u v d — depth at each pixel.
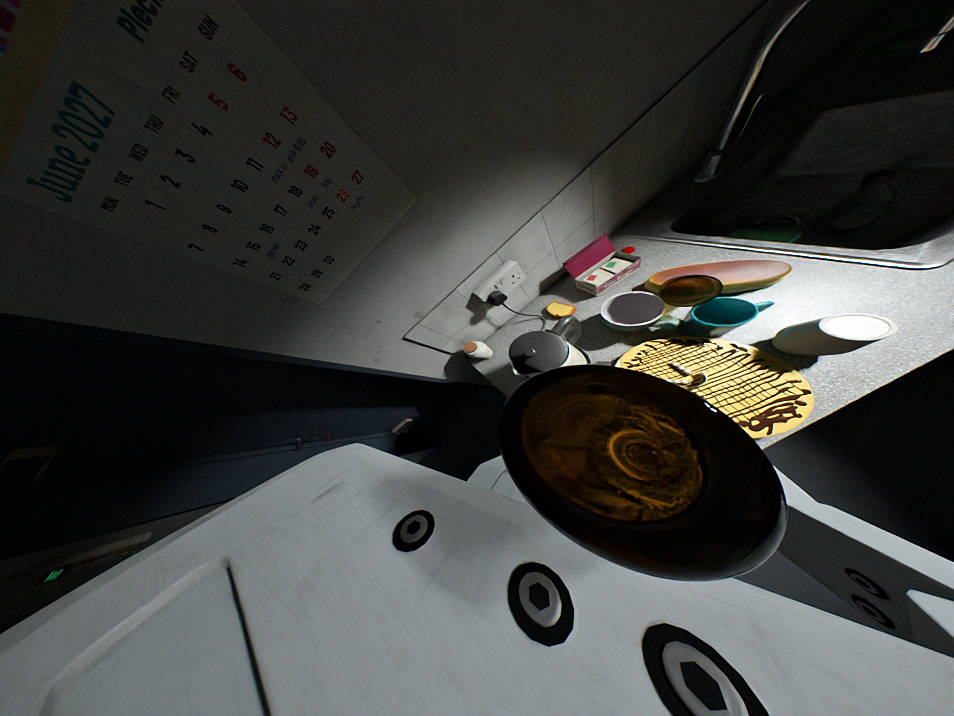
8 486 0.450
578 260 0.562
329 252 0.323
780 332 0.349
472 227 0.411
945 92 0.396
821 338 0.296
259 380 0.642
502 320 0.706
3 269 0.203
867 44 0.495
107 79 0.165
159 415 0.571
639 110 0.401
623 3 0.279
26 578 0.521
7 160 0.168
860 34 0.511
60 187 0.187
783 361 0.341
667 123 0.446
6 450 0.462
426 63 0.236
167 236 0.236
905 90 0.423
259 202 0.250
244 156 0.221
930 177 0.460
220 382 0.586
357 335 0.467
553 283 0.691
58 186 0.186
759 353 0.358
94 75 0.161
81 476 0.576
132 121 0.181
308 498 0.053
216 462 0.772
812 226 0.528
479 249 0.457
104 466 0.602
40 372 0.399
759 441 0.342
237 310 0.322
